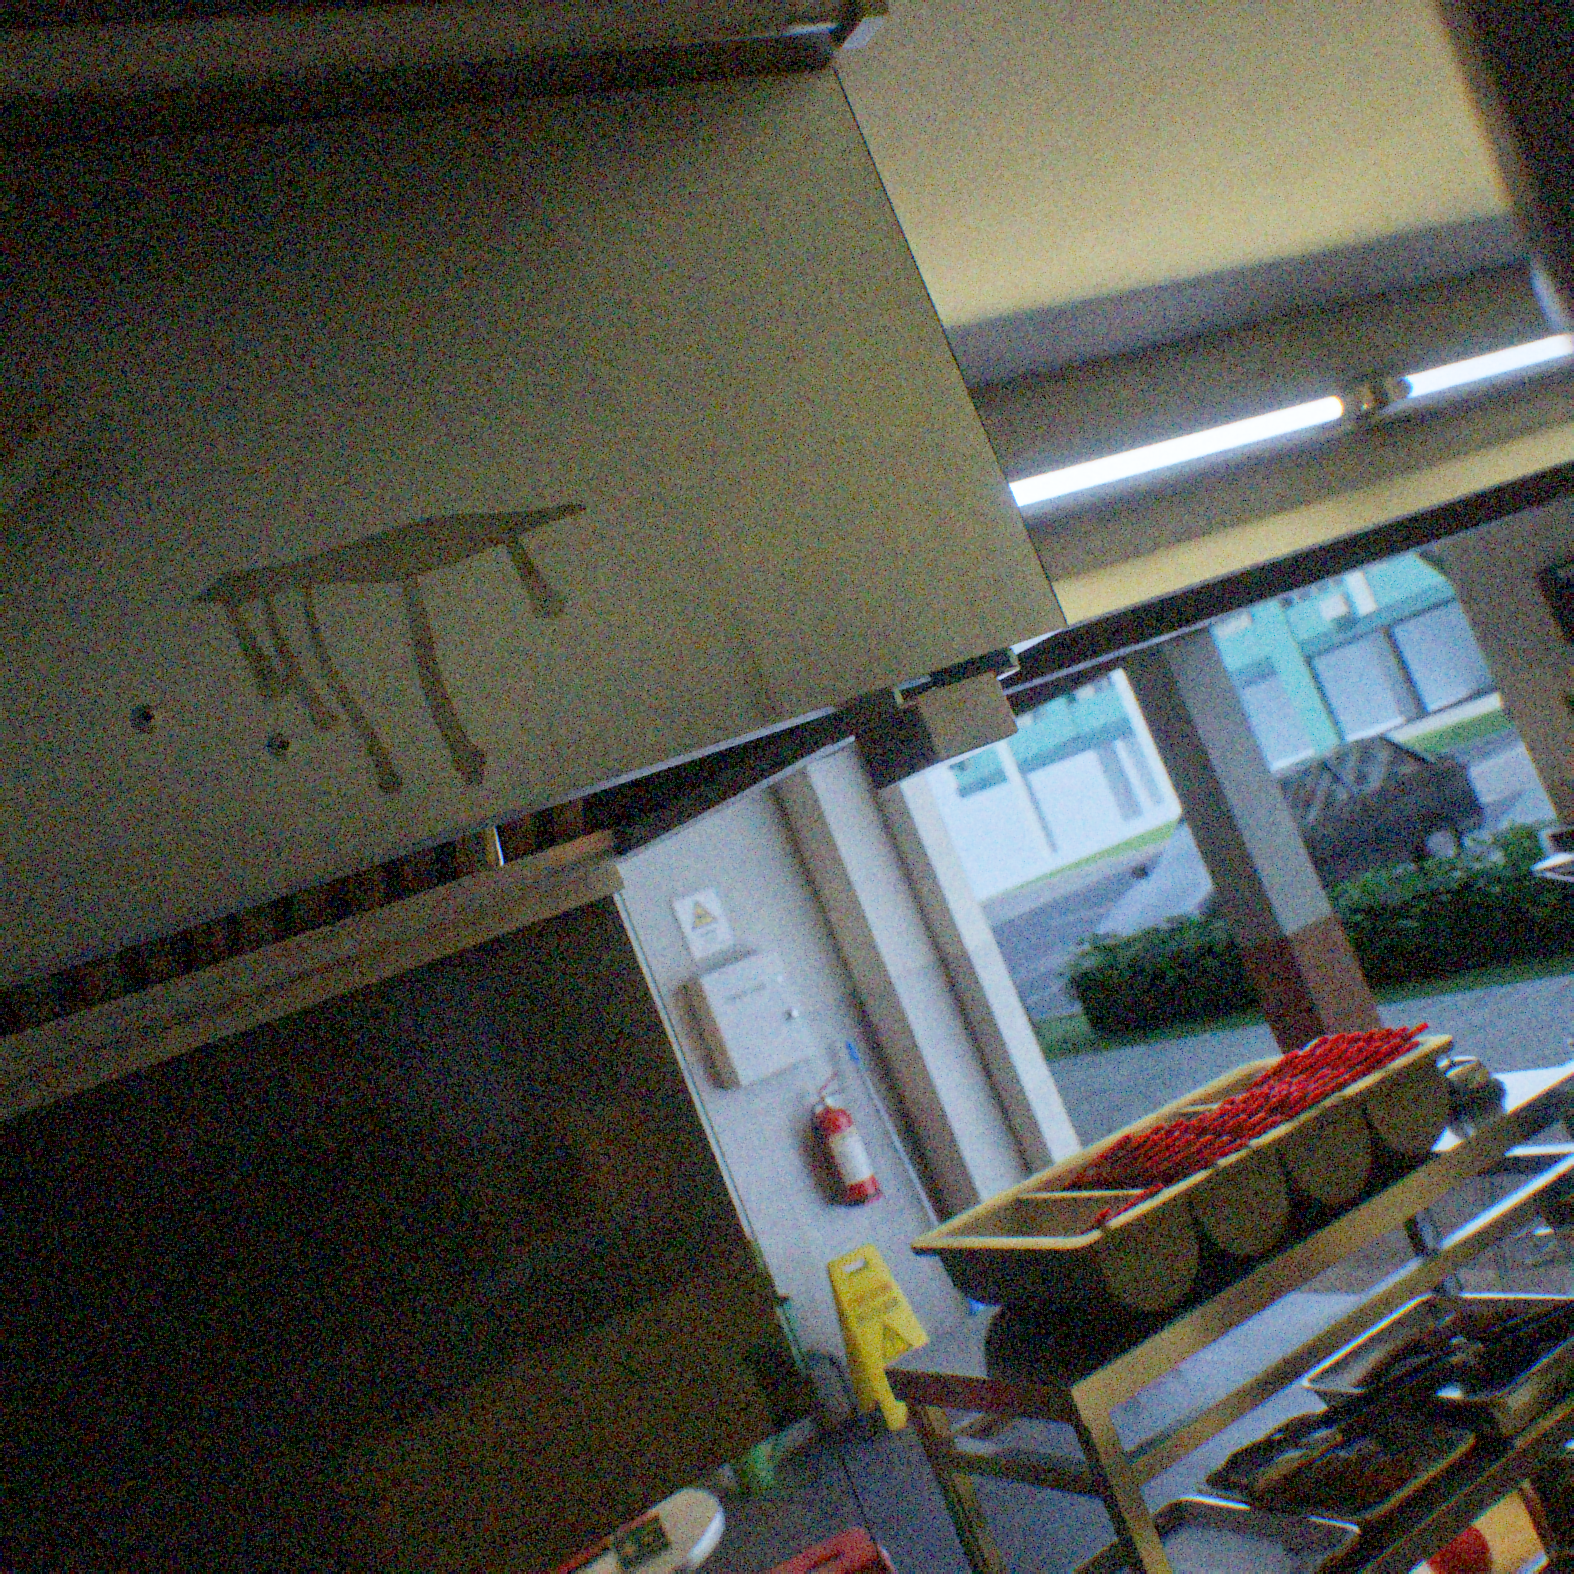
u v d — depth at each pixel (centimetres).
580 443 100.4
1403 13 148.2
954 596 109.7
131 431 88.9
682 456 103.3
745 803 726.4
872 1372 646.7
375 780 90.0
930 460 111.6
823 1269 689.4
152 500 88.5
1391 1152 178.7
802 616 104.2
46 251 89.3
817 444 107.9
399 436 95.5
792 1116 700.0
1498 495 277.0
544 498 98.5
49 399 87.5
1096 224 171.8
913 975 706.8
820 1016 717.0
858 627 105.9
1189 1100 203.9
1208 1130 172.7
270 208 95.5
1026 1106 696.0
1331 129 171.3
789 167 112.5
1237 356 238.8
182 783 85.6
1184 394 232.4
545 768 94.4
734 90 112.1
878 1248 702.4
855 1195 687.3
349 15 79.7
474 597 95.0
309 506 92.1
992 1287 178.0
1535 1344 187.0
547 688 95.6
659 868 701.3
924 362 113.4
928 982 709.1
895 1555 526.9
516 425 98.9
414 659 92.6
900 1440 627.6
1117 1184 179.8
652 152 107.9
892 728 110.6
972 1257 178.8
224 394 91.6
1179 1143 169.6
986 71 126.9
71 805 83.1
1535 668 448.9
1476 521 273.1
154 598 87.3
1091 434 223.1
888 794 712.5
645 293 105.1
